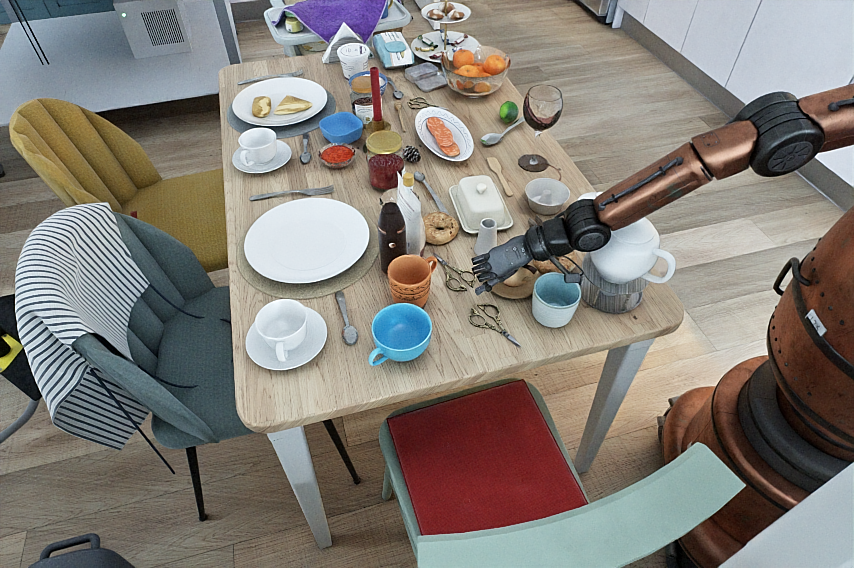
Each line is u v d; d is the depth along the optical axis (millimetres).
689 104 3016
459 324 1040
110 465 1633
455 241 1194
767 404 1123
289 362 967
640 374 1845
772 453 1099
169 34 2841
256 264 1112
